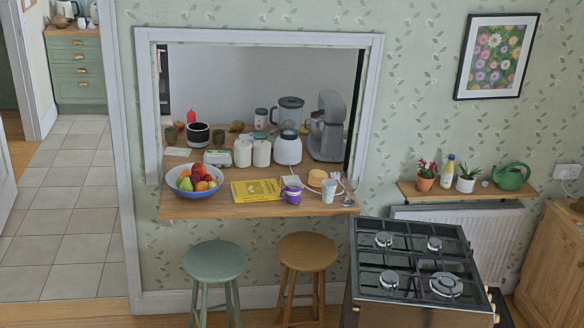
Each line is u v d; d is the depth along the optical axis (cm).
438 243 238.9
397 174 286.4
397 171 285.4
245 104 339.2
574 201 300.4
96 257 351.1
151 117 247.9
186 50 315.3
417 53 252.6
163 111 556.1
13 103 547.8
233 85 331.4
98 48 515.2
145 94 241.8
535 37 257.3
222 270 252.4
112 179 440.4
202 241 290.1
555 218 293.3
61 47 509.7
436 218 293.1
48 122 511.0
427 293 212.8
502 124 279.9
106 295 320.5
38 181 430.2
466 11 245.6
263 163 288.7
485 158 289.4
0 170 375.8
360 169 279.4
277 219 289.9
